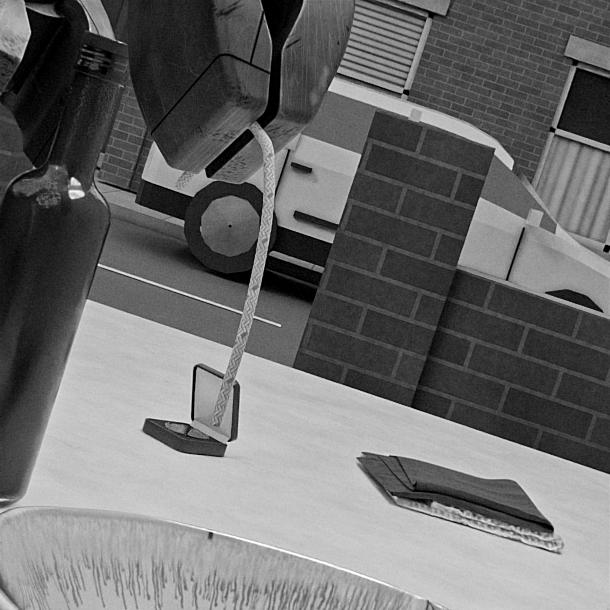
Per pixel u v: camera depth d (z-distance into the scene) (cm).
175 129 68.0
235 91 64.7
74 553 64.2
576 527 137.1
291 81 66.0
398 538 111.5
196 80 66.3
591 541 133.2
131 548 66.4
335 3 67.8
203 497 104.9
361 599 69.0
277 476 118.4
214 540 68.4
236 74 64.8
